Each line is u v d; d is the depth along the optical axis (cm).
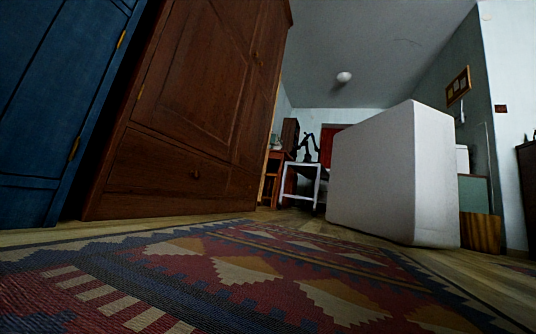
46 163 34.8
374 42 242.8
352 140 152.9
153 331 15.9
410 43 234.3
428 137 103.6
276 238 61.5
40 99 33.2
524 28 157.1
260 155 149.1
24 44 30.7
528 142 127.6
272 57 153.0
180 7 63.5
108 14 41.8
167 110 62.8
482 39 166.6
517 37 157.1
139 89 53.2
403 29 218.3
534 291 47.8
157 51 57.2
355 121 402.8
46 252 25.4
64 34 35.3
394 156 110.6
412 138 101.8
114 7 42.8
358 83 327.8
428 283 40.7
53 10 33.5
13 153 30.8
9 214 31.2
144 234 41.2
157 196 62.8
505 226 128.8
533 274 68.9
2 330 13.0
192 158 76.2
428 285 39.4
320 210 401.6
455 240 97.4
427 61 255.9
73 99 37.7
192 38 70.3
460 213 133.0
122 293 20.2
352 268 42.8
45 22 32.8
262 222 92.0
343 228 133.2
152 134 58.5
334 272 38.3
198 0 71.7
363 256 56.8
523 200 129.1
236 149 110.3
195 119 76.5
